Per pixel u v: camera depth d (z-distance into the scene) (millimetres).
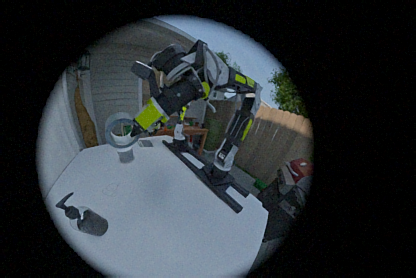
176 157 583
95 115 881
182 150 613
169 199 296
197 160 573
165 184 362
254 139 1424
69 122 348
